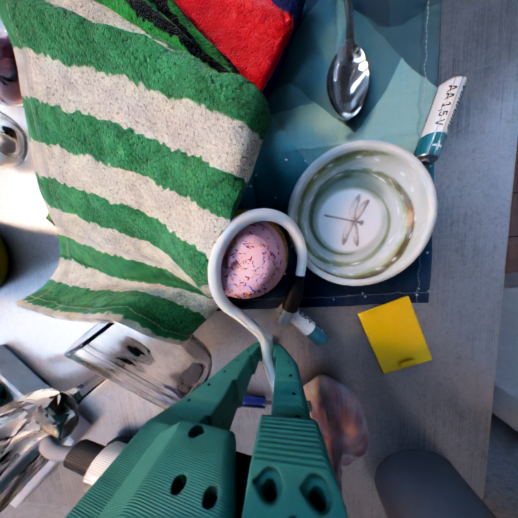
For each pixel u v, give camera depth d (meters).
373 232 0.119
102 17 0.077
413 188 0.105
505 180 0.115
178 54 0.066
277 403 0.064
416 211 0.107
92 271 0.125
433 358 0.134
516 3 0.103
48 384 0.180
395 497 0.130
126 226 0.103
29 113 0.090
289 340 0.145
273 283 0.100
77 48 0.072
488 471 0.218
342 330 0.139
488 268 0.122
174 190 0.084
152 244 0.106
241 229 0.082
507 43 0.106
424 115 0.114
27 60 0.081
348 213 0.119
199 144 0.073
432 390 0.138
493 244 0.120
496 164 0.114
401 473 0.136
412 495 0.124
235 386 0.079
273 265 0.086
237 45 0.098
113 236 0.108
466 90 0.111
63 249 0.125
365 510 0.158
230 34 0.098
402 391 0.140
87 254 0.120
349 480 0.156
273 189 0.130
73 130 0.086
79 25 0.068
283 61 0.109
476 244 0.121
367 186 0.115
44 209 0.155
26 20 0.072
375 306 0.134
